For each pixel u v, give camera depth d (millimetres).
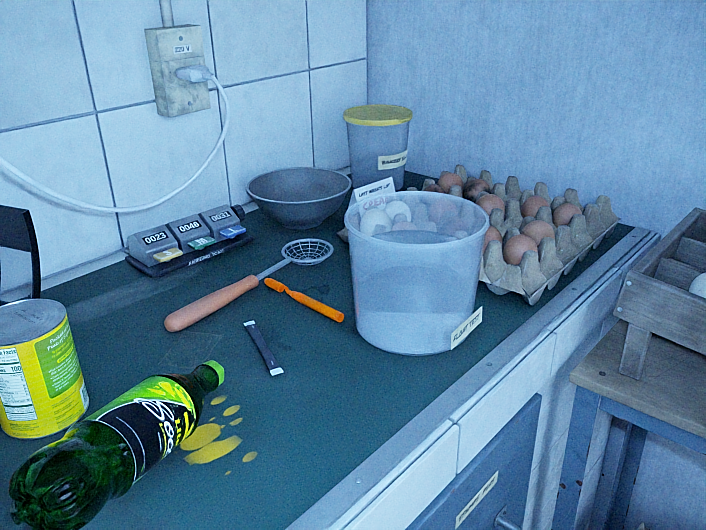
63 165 815
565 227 823
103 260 891
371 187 993
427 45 1104
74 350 572
